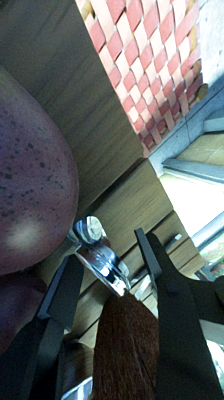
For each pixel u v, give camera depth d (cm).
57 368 5.6
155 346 13.1
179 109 38.0
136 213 12.4
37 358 5.3
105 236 12.2
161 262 6.1
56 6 5.2
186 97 37.0
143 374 11.8
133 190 10.8
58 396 5.2
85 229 10.8
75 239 10.9
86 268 13.6
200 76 36.0
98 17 24.3
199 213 65.0
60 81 5.9
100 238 12.0
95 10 23.9
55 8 5.2
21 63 5.4
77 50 5.7
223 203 59.3
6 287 7.5
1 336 6.6
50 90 6.0
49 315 6.1
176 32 29.7
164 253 6.4
